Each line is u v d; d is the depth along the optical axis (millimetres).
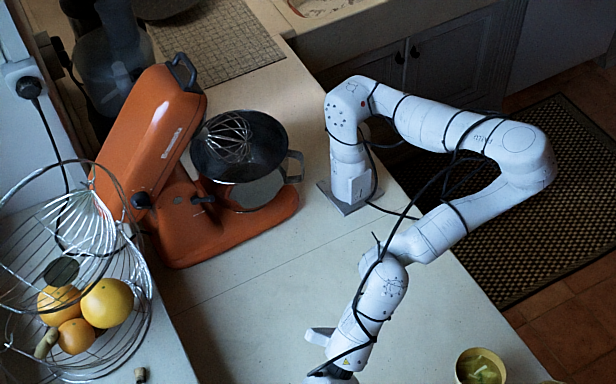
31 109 1340
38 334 1316
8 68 1232
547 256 2572
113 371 1260
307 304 1472
